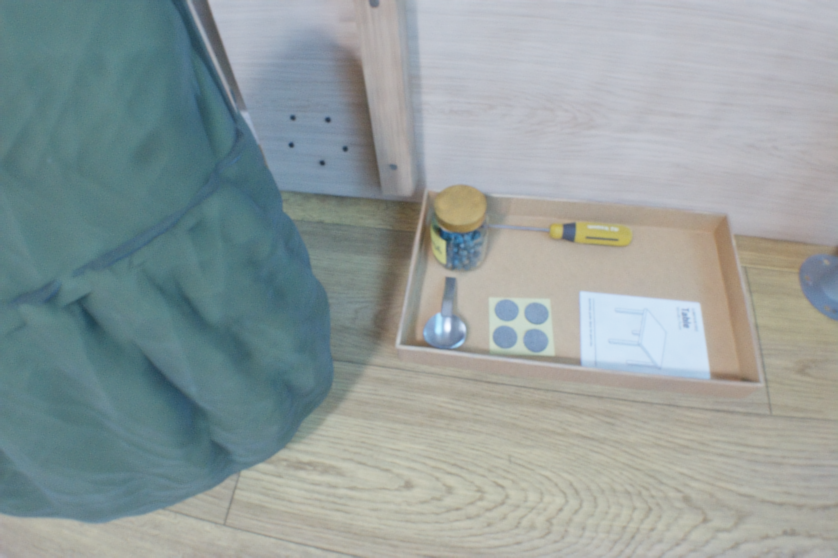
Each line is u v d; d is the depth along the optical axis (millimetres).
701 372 524
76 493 350
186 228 300
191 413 370
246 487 495
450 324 570
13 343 273
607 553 441
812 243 611
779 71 439
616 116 520
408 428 520
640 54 459
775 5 391
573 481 480
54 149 237
